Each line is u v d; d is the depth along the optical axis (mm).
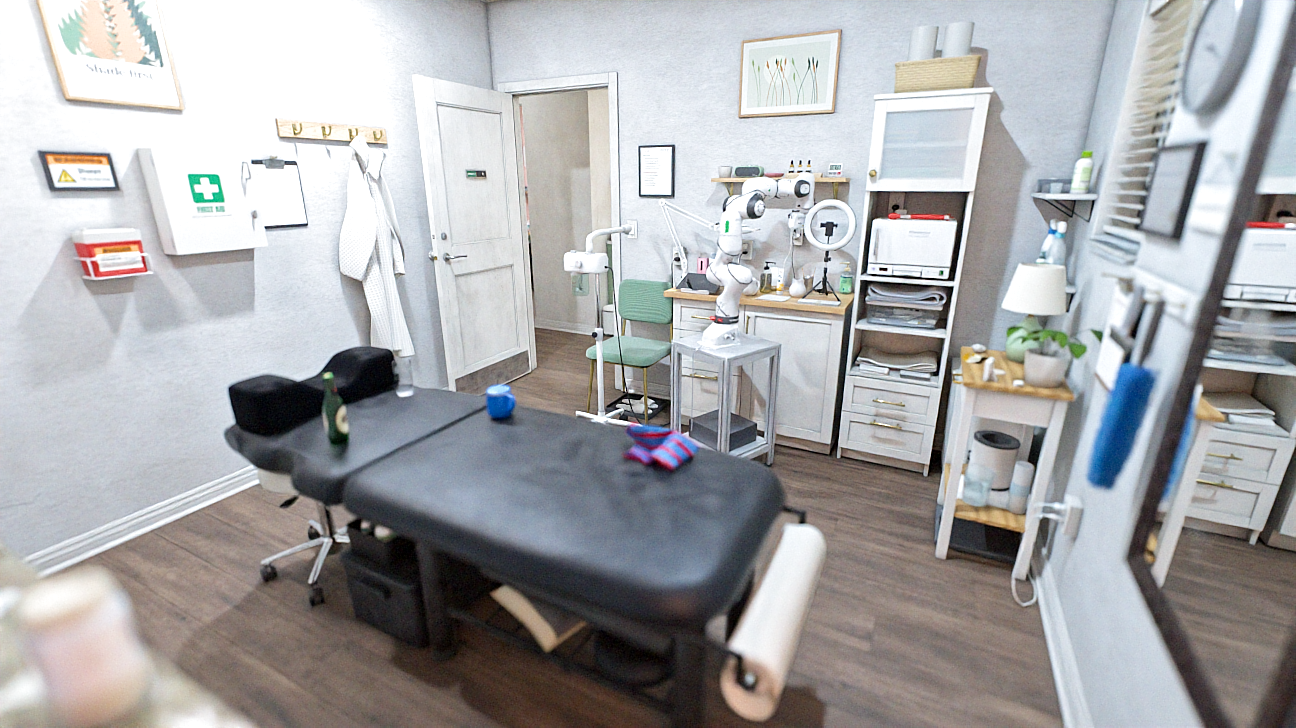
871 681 1682
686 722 1315
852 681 1682
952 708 1595
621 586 1150
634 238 3679
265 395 1753
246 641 1830
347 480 1536
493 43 3772
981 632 1864
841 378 3034
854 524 2453
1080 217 2234
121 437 2306
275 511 2553
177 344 2435
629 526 1297
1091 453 1418
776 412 2860
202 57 2376
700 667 1271
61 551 2181
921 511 2549
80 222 2109
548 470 1544
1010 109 2598
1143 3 1949
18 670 634
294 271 2838
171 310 2400
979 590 2056
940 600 2007
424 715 1575
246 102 2545
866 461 3006
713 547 1236
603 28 3391
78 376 2163
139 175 2244
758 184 2602
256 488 2745
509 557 1254
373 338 3230
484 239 3765
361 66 3006
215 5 2392
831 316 2811
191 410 2516
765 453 2926
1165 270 1418
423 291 3574
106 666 555
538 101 5099
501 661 1753
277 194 2709
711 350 2634
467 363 3774
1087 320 2045
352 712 1584
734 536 1282
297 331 2892
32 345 2040
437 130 3286
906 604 1988
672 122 3352
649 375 3915
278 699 1625
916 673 1709
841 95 2902
